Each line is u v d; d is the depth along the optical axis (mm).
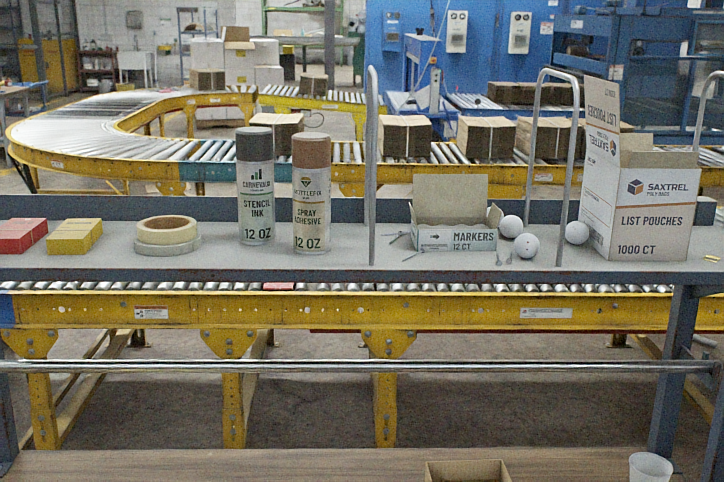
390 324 2661
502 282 1143
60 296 2580
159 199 1345
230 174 4781
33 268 1108
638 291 2666
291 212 1363
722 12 8371
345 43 17425
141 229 1172
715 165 4914
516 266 1153
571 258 1196
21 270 1108
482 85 13537
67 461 1528
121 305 2592
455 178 1269
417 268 1135
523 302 2652
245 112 8703
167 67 15597
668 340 1505
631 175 1143
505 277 1140
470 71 13445
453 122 8629
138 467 1512
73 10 15069
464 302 2643
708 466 1615
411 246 1241
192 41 10862
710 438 1607
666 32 8414
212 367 1321
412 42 9113
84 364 1313
